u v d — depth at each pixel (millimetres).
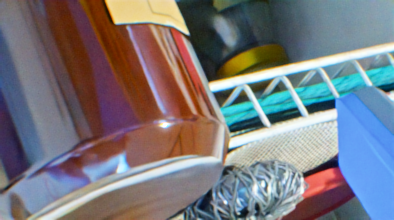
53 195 252
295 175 539
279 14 790
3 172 252
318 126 567
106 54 258
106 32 261
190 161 279
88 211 291
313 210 701
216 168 292
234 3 741
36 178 250
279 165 540
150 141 256
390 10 675
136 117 254
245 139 497
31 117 250
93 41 258
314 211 706
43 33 255
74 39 256
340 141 187
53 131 249
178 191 304
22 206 254
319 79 767
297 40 778
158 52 268
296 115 578
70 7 259
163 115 259
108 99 253
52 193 252
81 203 280
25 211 255
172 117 261
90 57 256
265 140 543
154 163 267
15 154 251
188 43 288
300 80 789
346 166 190
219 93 790
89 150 249
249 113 535
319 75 766
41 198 252
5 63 254
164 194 303
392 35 681
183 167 284
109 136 250
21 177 250
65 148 248
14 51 254
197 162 283
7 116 252
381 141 168
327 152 631
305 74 781
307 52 771
